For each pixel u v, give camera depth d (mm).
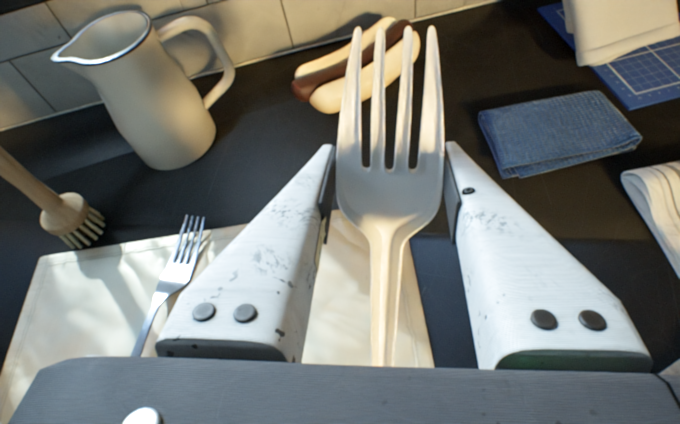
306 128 432
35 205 432
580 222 328
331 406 60
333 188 137
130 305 349
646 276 297
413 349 295
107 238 393
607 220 325
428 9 496
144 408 61
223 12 452
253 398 62
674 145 353
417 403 59
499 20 481
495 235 95
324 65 421
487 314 81
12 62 450
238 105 468
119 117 373
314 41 502
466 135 394
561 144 356
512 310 77
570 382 60
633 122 373
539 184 353
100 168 447
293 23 478
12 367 334
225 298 84
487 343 79
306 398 61
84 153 465
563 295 78
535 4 487
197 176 419
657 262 301
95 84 352
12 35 427
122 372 68
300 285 92
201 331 78
